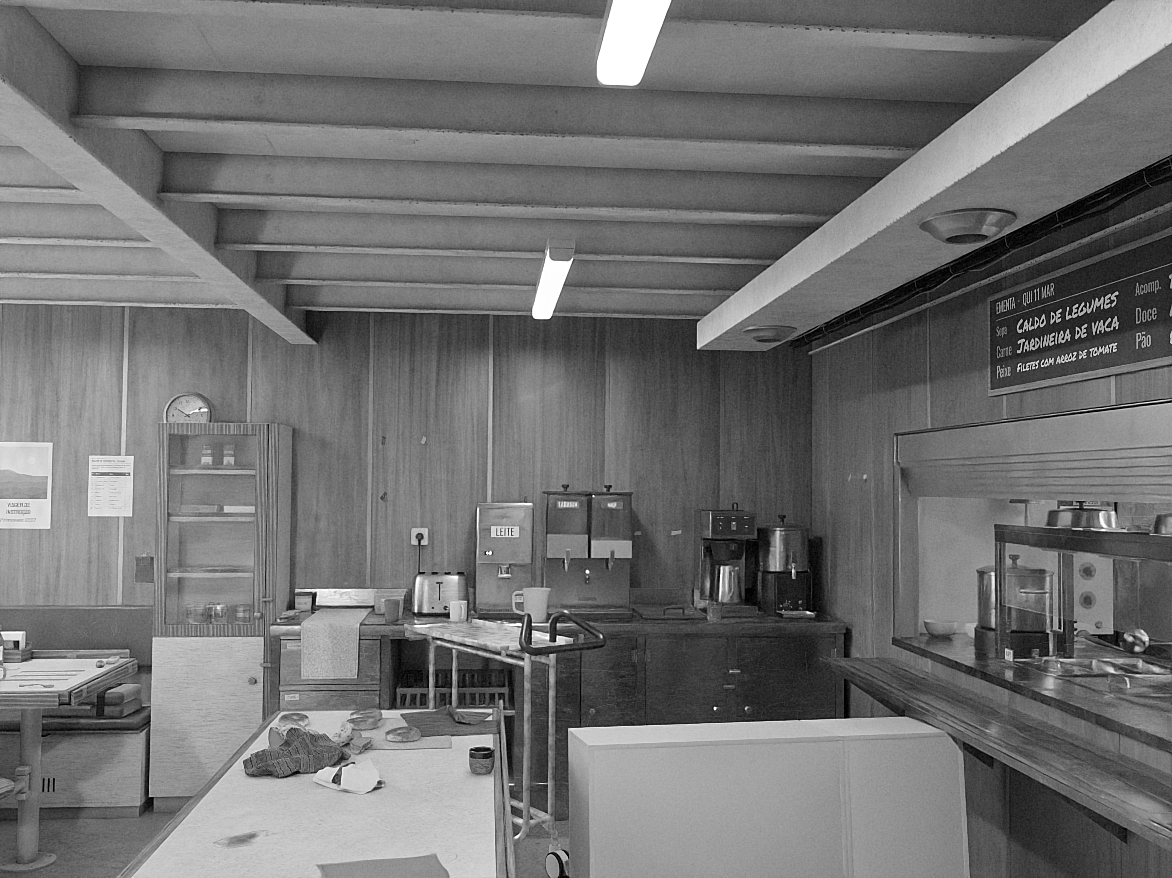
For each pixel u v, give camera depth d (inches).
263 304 162.49
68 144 86.37
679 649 189.29
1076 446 120.76
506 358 211.73
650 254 145.51
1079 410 119.44
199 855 85.31
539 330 212.55
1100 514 136.84
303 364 208.01
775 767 120.08
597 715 187.50
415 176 118.93
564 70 92.94
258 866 82.97
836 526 201.22
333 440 207.99
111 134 100.36
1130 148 70.65
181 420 203.68
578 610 196.15
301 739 114.16
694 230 146.21
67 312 204.27
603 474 212.63
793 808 119.83
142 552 203.84
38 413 203.06
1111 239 113.22
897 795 122.22
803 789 120.33
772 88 96.72
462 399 210.61
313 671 181.66
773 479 215.80
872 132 99.00
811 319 143.13
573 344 213.10
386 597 207.14
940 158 81.29
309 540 206.83
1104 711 115.55
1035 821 127.54
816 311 136.64
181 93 93.29
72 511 202.94
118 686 192.52
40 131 83.22
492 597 200.05
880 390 179.52
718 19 73.24
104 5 68.98
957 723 121.35
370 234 142.09
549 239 132.53
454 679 178.98
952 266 136.29
